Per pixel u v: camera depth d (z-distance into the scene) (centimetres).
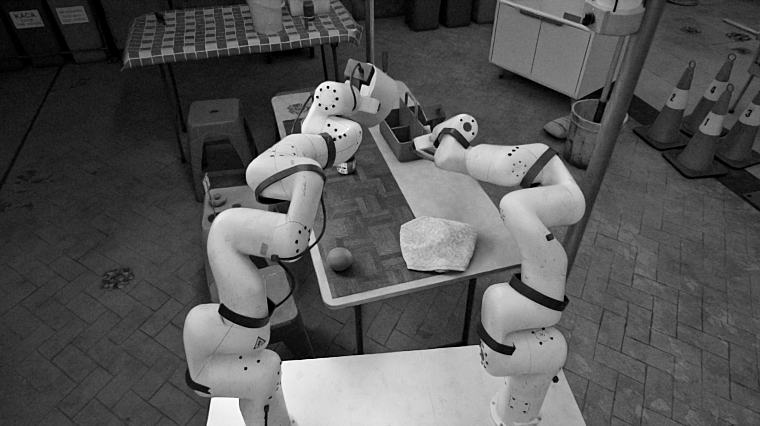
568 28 322.8
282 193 91.2
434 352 134.2
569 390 125.5
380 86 138.2
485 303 98.6
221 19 290.5
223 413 121.2
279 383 99.6
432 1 459.5
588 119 306.8
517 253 142.2
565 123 321.8
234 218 89.3
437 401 123.4
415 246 139.0
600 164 112.9
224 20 289.2
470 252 138.1
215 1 407.0
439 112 142.3
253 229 87.6
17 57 401.6
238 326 90.0
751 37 459.1
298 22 286.1
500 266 138.3
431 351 134.4
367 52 298.0
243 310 88.7
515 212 93.2
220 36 270.1
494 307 95.8
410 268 136.4
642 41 94.7
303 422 119.4
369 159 178.7
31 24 393.5
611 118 105.8
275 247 86.3
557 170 101.8
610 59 340.7
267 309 93.7
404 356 133.3
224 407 122.4
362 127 195.8
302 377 128.6
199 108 266.6
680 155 304.4
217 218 90.2
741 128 296.5
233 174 272.2
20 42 400.8
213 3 407.5
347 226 151.1
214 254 86.9
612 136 108.1
